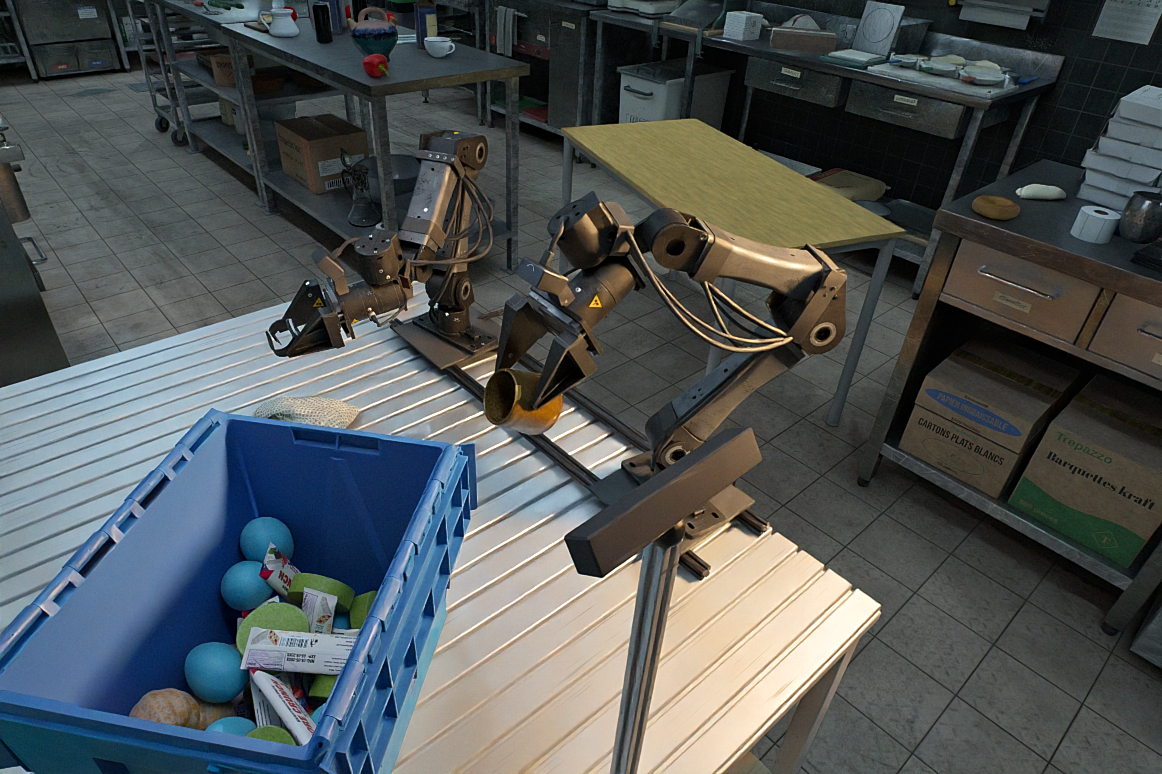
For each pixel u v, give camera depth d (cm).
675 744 84.5
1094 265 154.2
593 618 98.5
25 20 553.7
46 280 309.7
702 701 89.2
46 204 376.9
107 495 112.9
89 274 315.8
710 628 98.0
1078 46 303.5
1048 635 182.4
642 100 408.1
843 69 313.1
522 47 466.5
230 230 359.5
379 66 253.6
